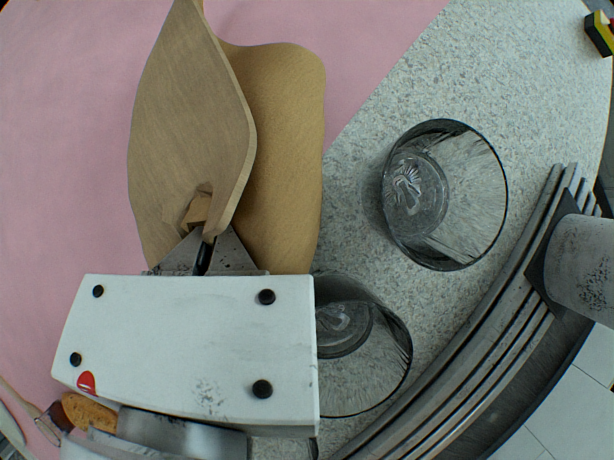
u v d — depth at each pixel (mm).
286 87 143
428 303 249
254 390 74
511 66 221
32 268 224
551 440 864
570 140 235
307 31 210
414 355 256
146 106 138
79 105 206
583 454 577
